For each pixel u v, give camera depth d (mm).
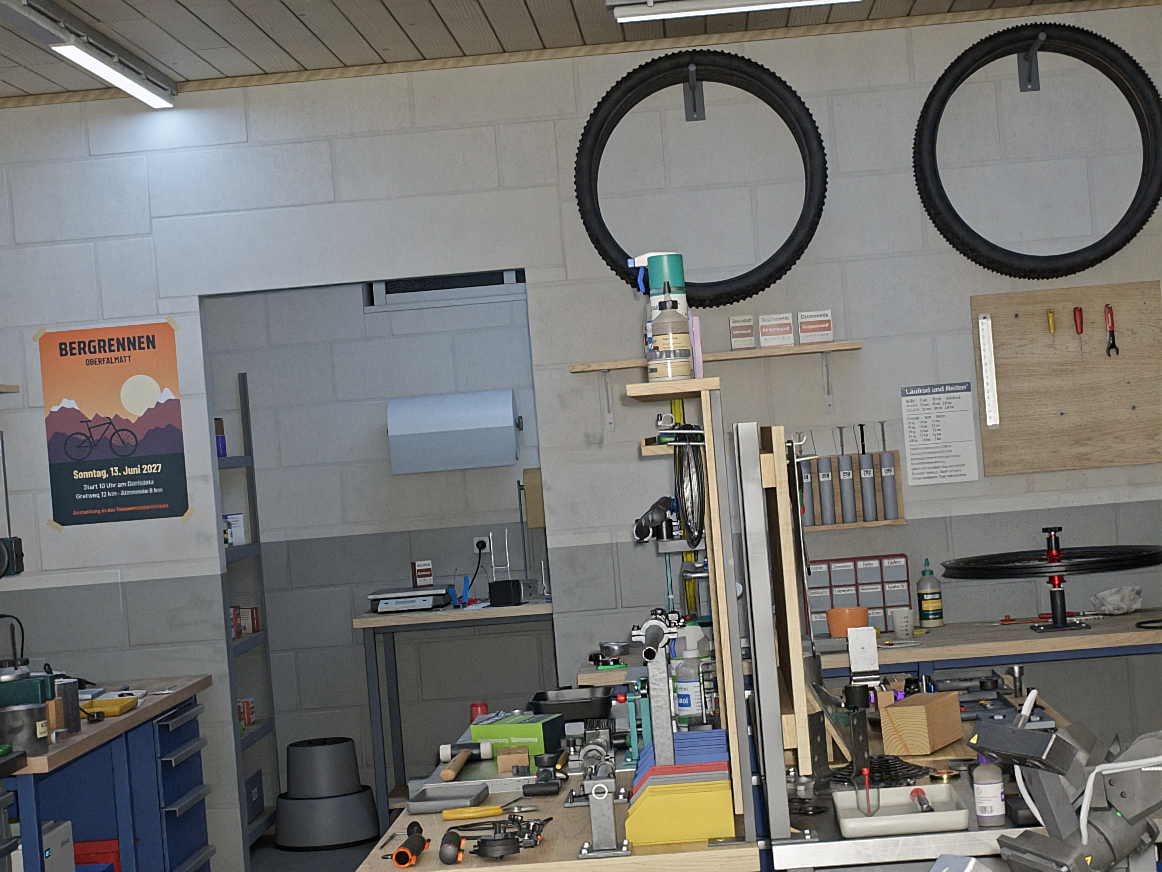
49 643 7493
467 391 10033
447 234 7423
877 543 7358
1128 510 7319
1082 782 2235
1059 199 7326
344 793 9651
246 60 7161
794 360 7370
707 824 3729
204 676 7380
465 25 6870
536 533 10019
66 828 6073
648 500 7394
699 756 4159
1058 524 7330
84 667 7487
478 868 3660
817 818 3854
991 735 2234
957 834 3622
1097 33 7122
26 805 5622
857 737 4039
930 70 7345
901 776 4188
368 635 9446
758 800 6726
